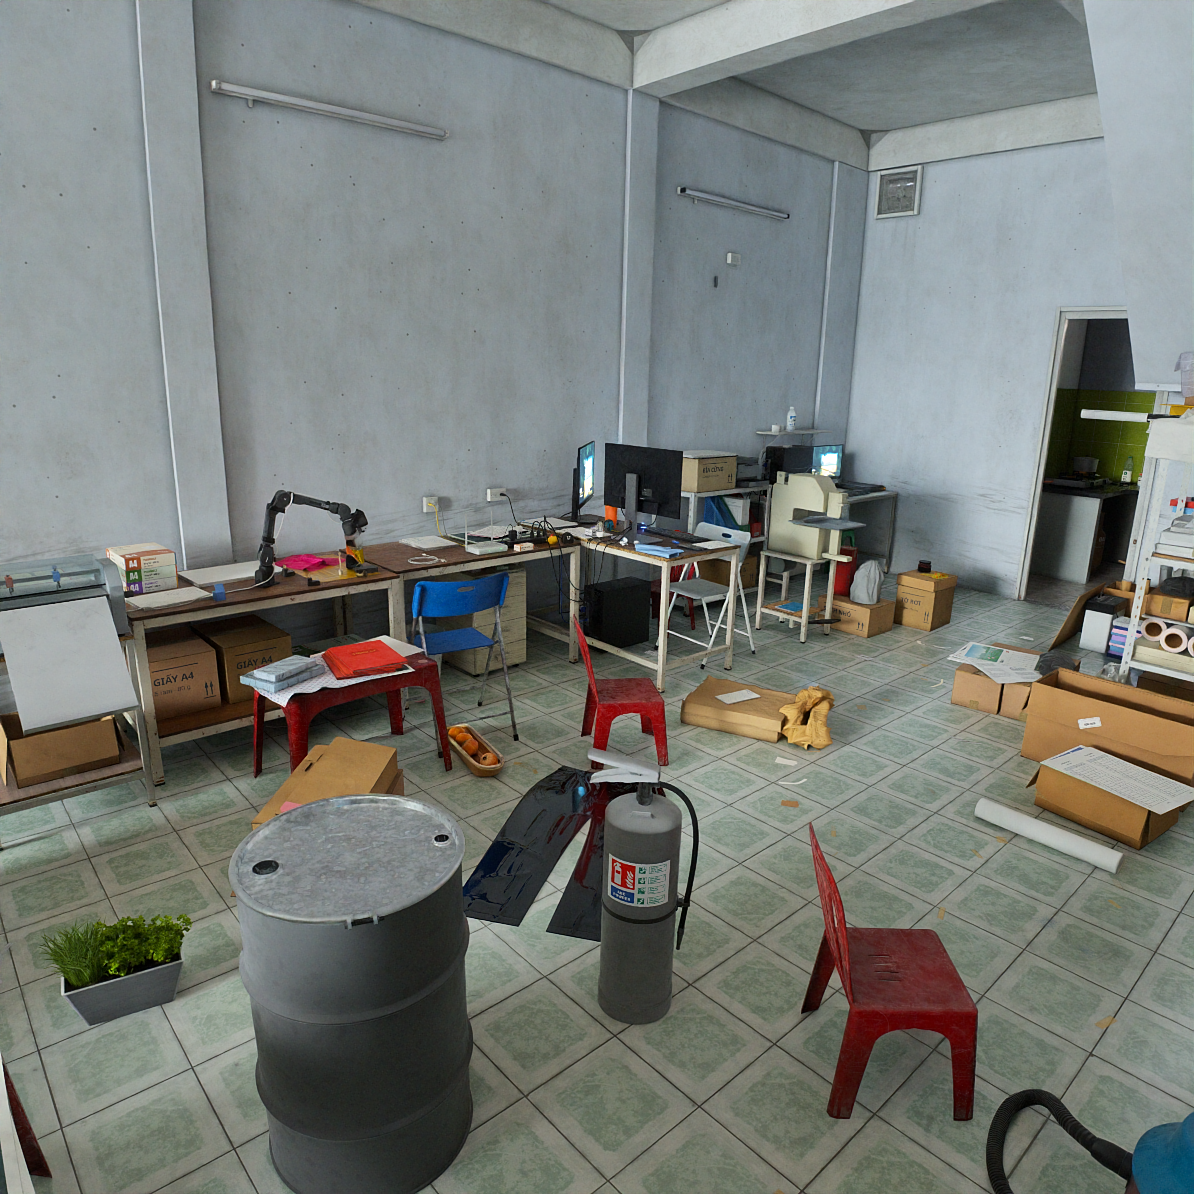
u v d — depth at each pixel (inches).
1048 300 241.15
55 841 115.87
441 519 193.98
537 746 151.59
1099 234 227.78
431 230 176.33
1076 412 324.04
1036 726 148.04
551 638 213.51
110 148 133.68
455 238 180.56
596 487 224.79
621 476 188.20
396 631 157.12
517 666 192.61
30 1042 80.24
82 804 126.19
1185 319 175.72
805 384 278.90
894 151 266.17
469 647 151.66
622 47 196.62
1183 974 93.84
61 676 106.00
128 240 138.70
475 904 105.43
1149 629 168.11
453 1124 69.54
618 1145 72.09
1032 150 236.82
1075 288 235.04
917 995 74.95
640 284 217.65
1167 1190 57.53
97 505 144.60
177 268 143.56
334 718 161.25
